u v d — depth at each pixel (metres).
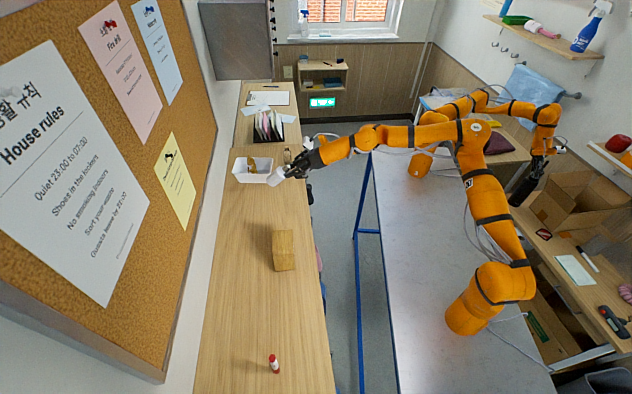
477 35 2.250
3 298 0.254
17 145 0.282
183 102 0.776
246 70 1.252
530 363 0.800
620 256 1.315
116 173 0.442
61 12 0.357
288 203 1.180
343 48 2.812
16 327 0.282
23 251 0.281
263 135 1.679
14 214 0.273
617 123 1.356
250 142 1.634
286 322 0.837
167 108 0.664
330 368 0.756
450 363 0.794
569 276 1.230
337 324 1.748
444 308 0.905
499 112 1.321
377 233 2.124
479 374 0.777
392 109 3.420
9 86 0.279
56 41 0.345
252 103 1.956
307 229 1.086
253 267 0.963
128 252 0.457
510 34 1.933
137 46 0.545
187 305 0.724
